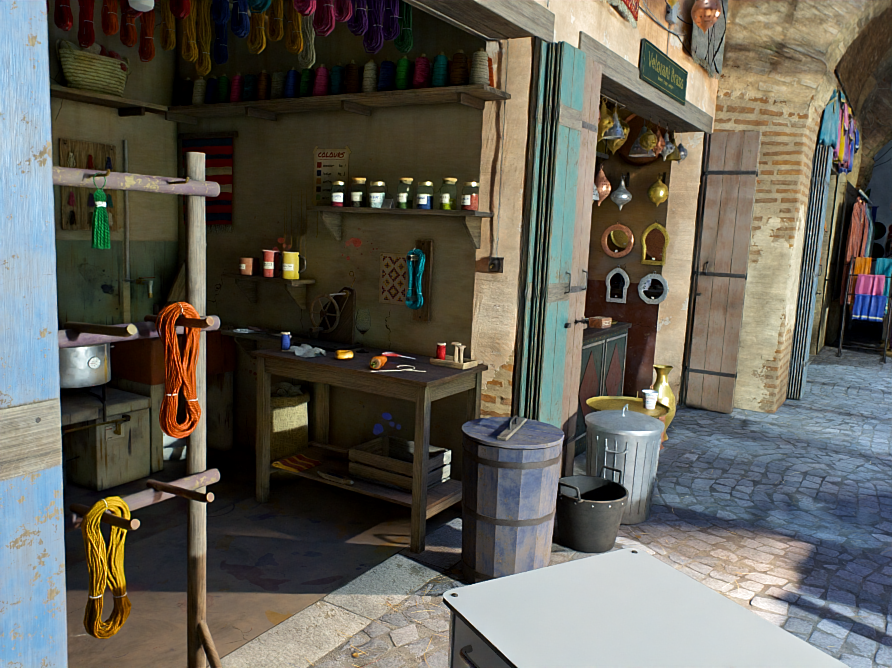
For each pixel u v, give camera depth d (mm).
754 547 3551
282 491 4001
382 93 3508
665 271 6410
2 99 873
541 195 3485
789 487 4443
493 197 3546
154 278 4673
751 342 6372
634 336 6607
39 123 914
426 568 3177
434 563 3228
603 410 3963
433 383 3213
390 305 3929
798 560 3429
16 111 888
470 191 3600
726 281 6102
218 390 4597
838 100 7179
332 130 4023
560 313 3664
